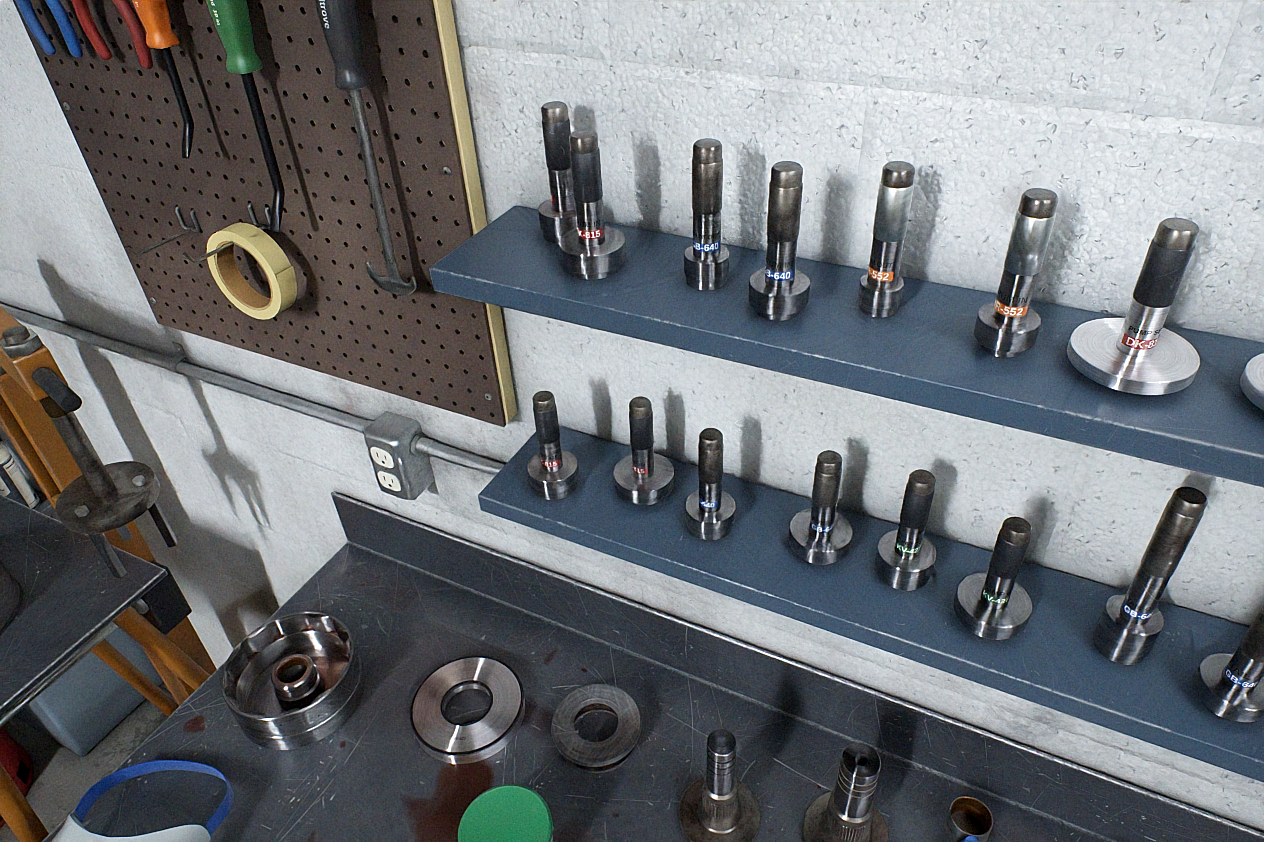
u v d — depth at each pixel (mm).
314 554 1431
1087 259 604
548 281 687
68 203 1156
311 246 936
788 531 813
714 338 621
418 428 1077
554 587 1137
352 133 814
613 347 856
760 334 613
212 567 1663
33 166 1144
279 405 1165
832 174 652
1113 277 603
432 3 698
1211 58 508
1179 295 590
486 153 790
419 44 722
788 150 657
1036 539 758
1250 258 557
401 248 874
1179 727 640
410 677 1128
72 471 1338
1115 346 554
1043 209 515
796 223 587
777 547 798
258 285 1021
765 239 710
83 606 1275
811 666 1002
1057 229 601
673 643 1086
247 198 939
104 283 1232
